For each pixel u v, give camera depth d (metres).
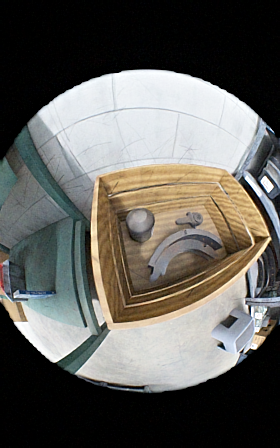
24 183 0.136
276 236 0.296
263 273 0.301
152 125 0.185
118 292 0.210
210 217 0.599
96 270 0.158
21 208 0.202
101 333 0.235
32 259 0.306
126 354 0.262
